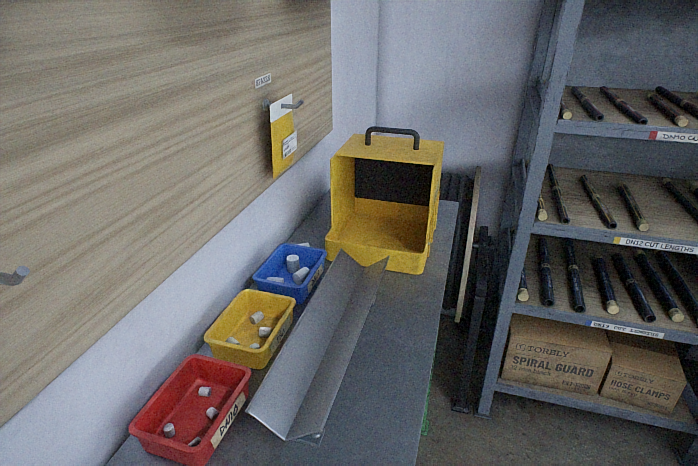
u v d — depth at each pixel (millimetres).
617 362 1386
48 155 384
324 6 966
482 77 1538
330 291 704
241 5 646
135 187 490
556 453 1450
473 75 1543
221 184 661
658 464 1417
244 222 790
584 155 1534
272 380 537
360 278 768
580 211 1266
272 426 500
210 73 596
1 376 371
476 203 1299
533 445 1475
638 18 1313
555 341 1397
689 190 1395
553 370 1446
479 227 1804
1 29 333
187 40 541
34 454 435
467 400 1625
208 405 584
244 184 729
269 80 763
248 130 717
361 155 855
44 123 376
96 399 505
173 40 517
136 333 555
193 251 615
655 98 1212
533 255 1580
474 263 1782
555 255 1580
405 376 632
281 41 788
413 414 576
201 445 488
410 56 1572
